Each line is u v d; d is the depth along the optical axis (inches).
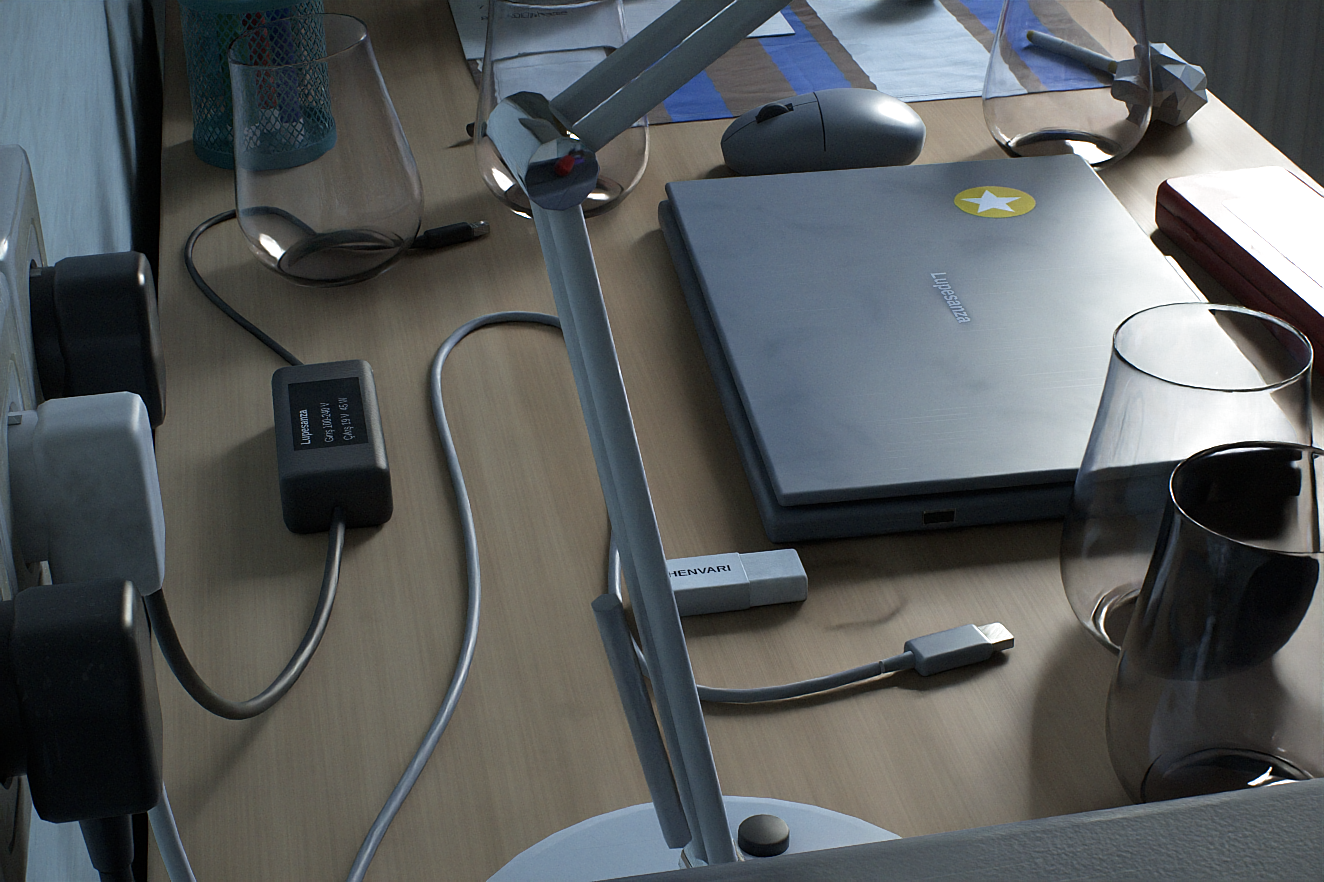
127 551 20.41
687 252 42.78
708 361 39.40
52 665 17.15
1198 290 40.09
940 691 31.01
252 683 31.52
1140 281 40.37
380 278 43.49
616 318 41.69
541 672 31.62
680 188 44.65
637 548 21.55
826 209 43.56
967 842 16.79
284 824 28.72
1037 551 34.18
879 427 35.73
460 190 47.34
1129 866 16.50
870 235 42.42
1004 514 34.61
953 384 36.98
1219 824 16.91
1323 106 81.97
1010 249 41.72
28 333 22.33
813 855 16.76
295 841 28.41
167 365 40.37
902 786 29.16
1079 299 39.76
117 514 20.18
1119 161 48.05
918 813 28.66
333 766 29.78
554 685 31.33
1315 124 82.44
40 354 22.89
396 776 29.57
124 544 20.36
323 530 35.02
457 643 32.30
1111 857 16.60
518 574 33.91
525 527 35.12
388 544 34.76
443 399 38.98
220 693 31.32
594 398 20.73
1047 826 16.97
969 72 53.08
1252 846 16.67
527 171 19.16
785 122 47.10
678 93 52.19
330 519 34.88
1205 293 42.14
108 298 22.92
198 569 34.22
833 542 34.54
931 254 41.59
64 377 23.10
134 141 50.83
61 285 22.93
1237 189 43.93
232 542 34.90
